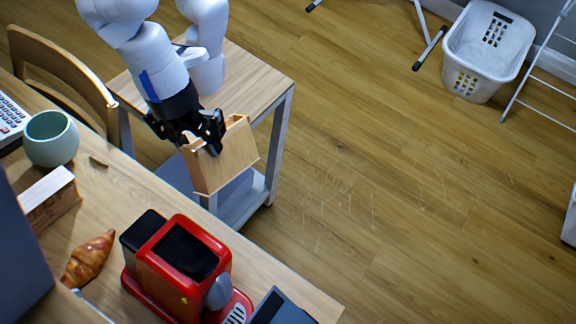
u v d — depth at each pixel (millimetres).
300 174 2063
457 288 1863
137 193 1128
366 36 2756
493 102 2600
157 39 748
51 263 992
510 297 1882
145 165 1948
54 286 252
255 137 2144
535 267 1990
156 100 781
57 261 996
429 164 2236
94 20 700
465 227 2051
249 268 1064
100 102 1249
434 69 2684
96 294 970
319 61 2545
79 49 2278
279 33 2628
